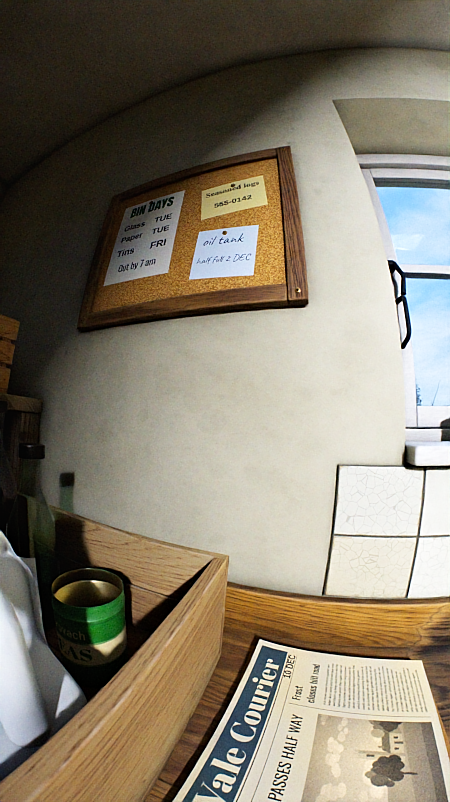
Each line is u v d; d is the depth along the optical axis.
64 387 0.475
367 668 0.177
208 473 0.351
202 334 0.386
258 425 0.338
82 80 0.523
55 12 0.252
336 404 0.309
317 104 0.386
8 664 0.057
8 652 0.059
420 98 0.301
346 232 0.332
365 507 0.271
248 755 0.098
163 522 0.363
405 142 0.431
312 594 0.278
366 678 0.163
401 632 0.213
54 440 0.466
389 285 0.302
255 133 0.424
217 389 0.365
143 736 0.078
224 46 0.448
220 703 0.161
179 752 0.104
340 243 0.333
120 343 0.439
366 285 0.314
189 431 0.370
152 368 0.407
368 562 0.257
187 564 0.254
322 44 0.398
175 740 0.110
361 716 0.119
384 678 0.157
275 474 0.321
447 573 0.217
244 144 0.428
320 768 0.078
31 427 0.465
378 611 0.230
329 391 0.314
